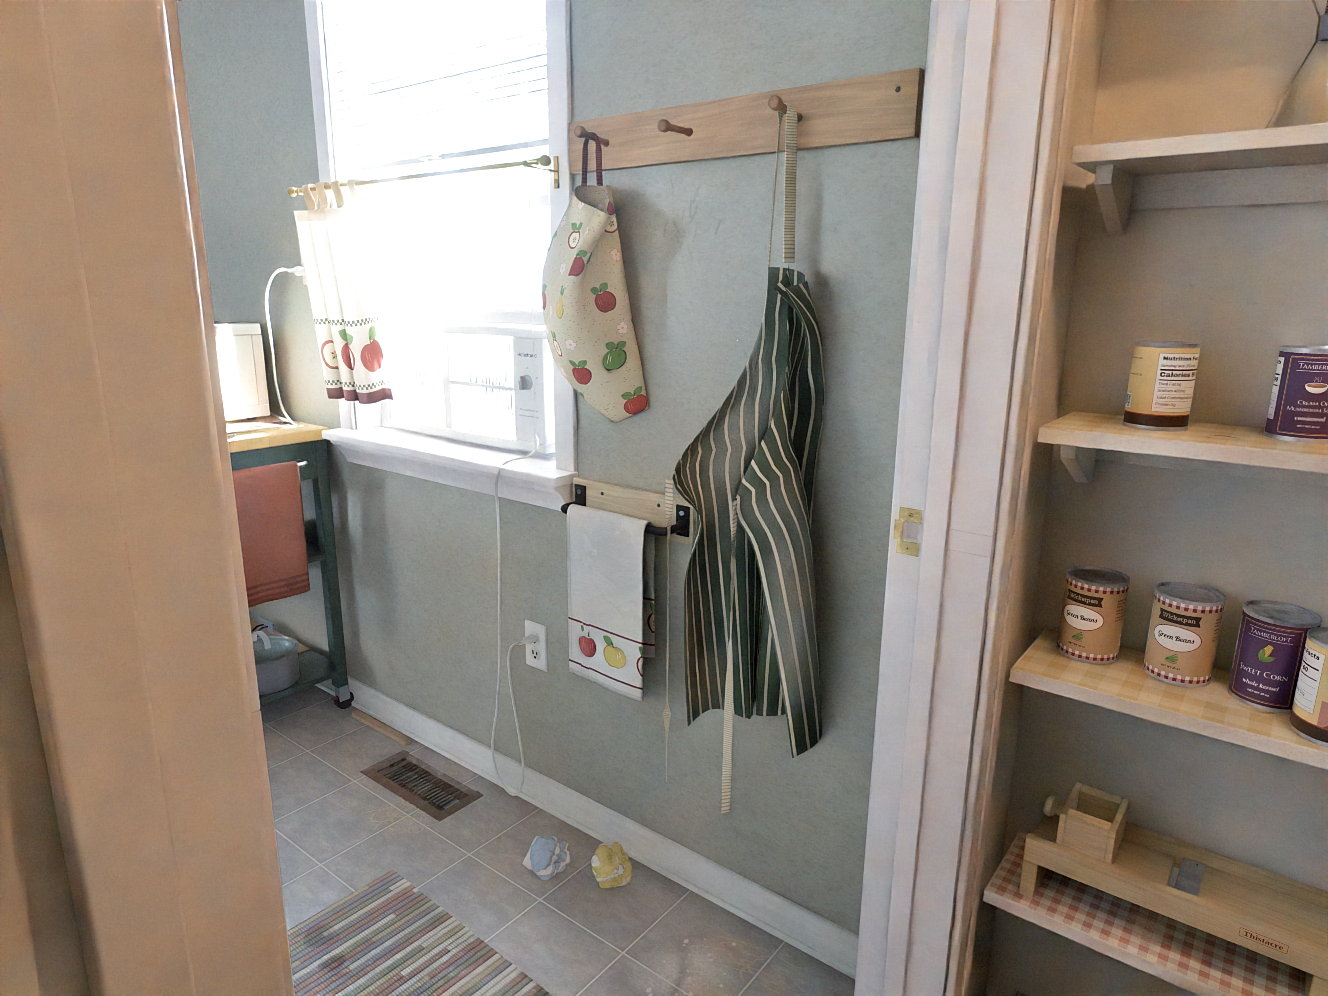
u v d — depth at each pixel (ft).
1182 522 3.589
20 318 0.695
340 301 6.535
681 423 5.174
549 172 5.409
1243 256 3.288
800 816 5.168
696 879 5.784
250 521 6.996
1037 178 2.982
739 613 4.822
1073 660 3.663
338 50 6.778
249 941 0.966
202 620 0.866
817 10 4.161
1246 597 3.494
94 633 0.776
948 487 3.330
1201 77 3.265
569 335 4.976
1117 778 3.953
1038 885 3.846
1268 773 3.563
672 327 5.080
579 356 5.040
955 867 3.664
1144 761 3.864
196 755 0.883
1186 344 3.149
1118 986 4.134
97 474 0.758
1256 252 3.260
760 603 4.955
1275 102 3.142
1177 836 3.835
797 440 4.629
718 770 5.520
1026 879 3.798
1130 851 3.775
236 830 0.932
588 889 5.805
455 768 7.250
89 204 0.732
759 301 4.673
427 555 7.138
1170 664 3.438
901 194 4.073
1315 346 3.118
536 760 6.724
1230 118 3.233
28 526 0.722
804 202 4.395
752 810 5.401
